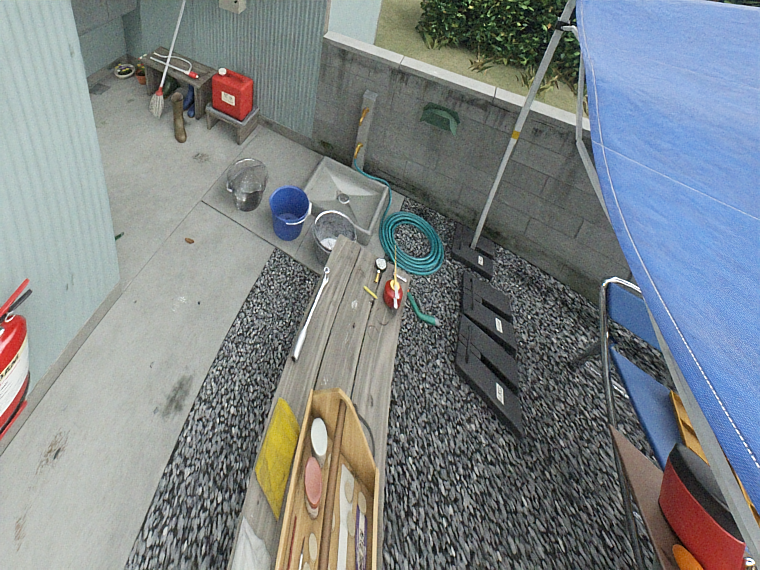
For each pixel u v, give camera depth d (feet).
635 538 7.586
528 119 8.715
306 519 5.643
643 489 6.204
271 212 10.533
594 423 8.429
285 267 9.440
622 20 5.842
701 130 4.114
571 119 8.430
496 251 10.181
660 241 3.131
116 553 7.100
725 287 3.028
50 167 6.365
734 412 2.487
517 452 7.958
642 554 7.584
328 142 11.867
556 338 9.097
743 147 4.045
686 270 3.020
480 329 8.716
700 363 2.586
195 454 7.459
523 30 16.686
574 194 8.892
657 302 2.751
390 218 10.476
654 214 3.305
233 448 7.495
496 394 8.122
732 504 2.886
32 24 5.426
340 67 10.620
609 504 7.960
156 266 9.337
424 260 9.689
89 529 7.215
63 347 7.987
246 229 10.120
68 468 7.512
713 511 5.682
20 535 7.294
